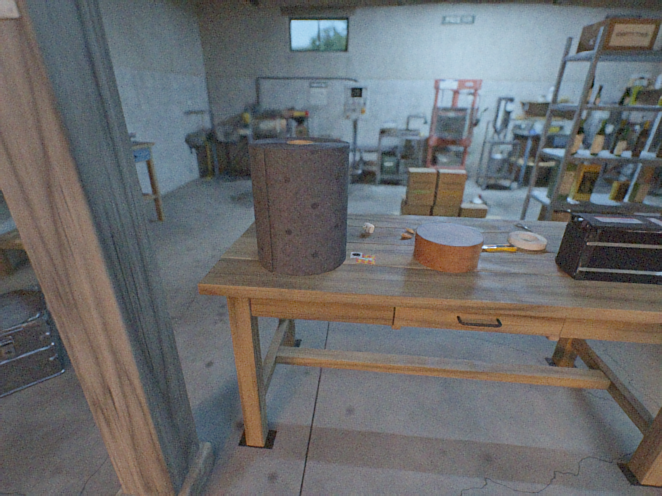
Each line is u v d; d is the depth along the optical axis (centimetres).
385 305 98.6
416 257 118.1
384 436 142.2
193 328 205.8
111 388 88.6
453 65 540.6
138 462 101.3
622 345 197.7
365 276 107.2
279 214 99.0
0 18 54.2
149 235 87.4
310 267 105.8
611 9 493.1
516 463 132.6
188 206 429.2
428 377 172.7
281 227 100.5
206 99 588.8
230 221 380.8
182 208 421.3
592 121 516.2
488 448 138.1
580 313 93.8
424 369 150.7
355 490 122.5
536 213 425.5
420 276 107.8
